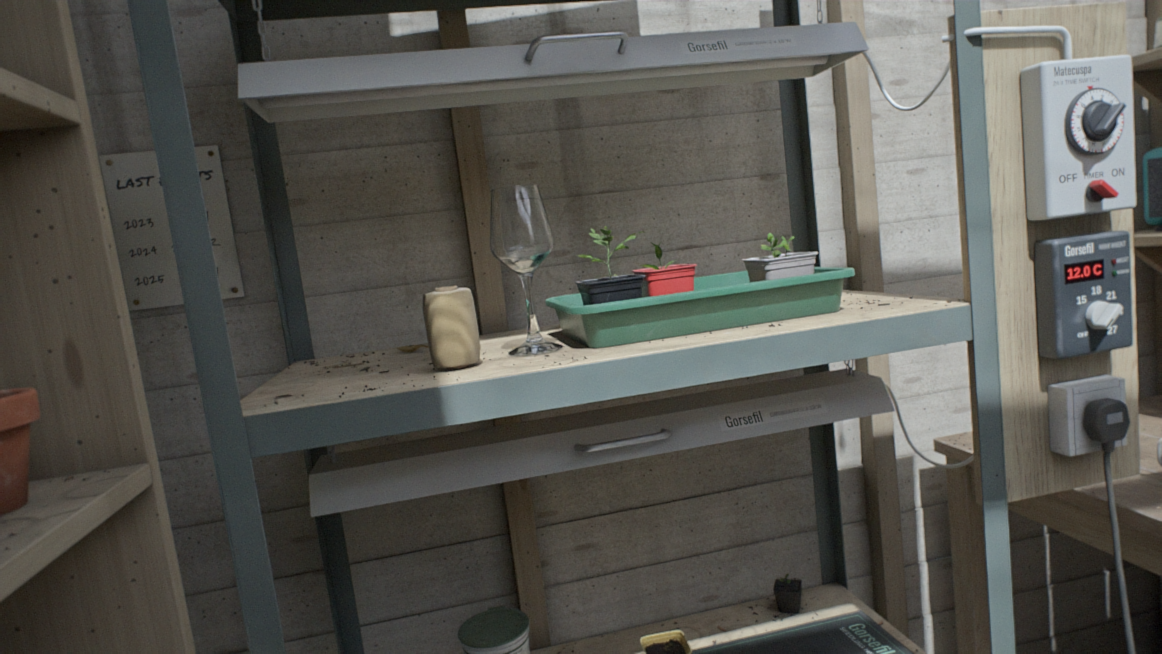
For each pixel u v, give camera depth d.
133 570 0.663
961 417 1.460
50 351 0.633
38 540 0.475
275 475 1.205
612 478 1.324
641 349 0.833
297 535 1.221
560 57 0.907
